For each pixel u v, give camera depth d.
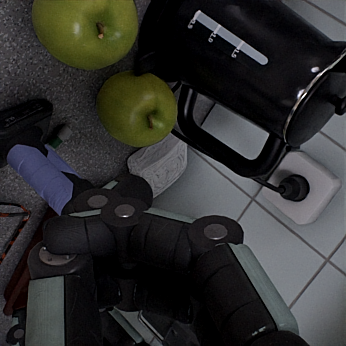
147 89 0.661
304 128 0.643
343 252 0.850
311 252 0.874
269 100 0.627
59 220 0.243
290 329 0.192
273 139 0.683
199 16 0.650
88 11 0.494
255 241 0.920
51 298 0.220
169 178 0.909
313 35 0.633
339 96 0.658
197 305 0.244
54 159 0.574
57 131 0.697
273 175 0.852
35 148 0.578
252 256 0.222
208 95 0.694
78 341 0.204
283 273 0.896
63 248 0.238
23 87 0.607
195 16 0.652
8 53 0.562
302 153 0.858
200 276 0.221
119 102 0.660
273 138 0.683
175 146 0.865
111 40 0.517
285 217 0.895
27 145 0.578
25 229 0.782
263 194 0.860
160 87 0.671
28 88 0.613
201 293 0.221
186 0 0.659
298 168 0.833
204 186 0.967
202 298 0.223
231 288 0.206
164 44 0.685
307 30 0.637
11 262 0.809
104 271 0.260
